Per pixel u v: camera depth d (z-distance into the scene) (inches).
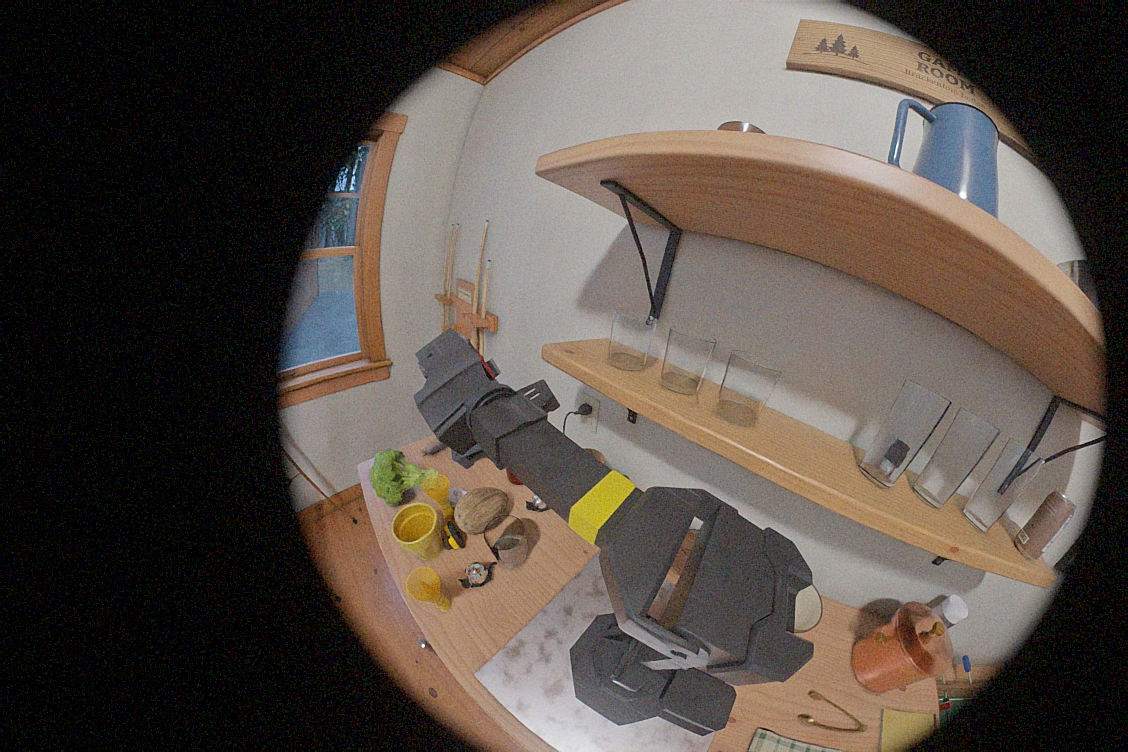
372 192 16.56
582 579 16.42
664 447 23.06
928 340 12.16
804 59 8.39
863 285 13.14
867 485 10.89
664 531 5.01
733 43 9.81
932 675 7.07
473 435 5.59
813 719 8.46
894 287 11.41
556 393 28.06
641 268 19.10
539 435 5.97
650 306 19.70
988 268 4.51
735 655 3.14
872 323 13.52
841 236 8.66
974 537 8.06
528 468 4.99
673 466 23.25
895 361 13.44
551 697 7.96
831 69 8.21
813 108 10.39
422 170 23.25
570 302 23.33
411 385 40.18
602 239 19.85
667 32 10.69
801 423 16.29
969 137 3.88
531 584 14.68
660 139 6.48
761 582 4.74
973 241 4.03
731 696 9.66
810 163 5.18
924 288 9.20
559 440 6.17
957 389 11.88
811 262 14.09
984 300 6.33
